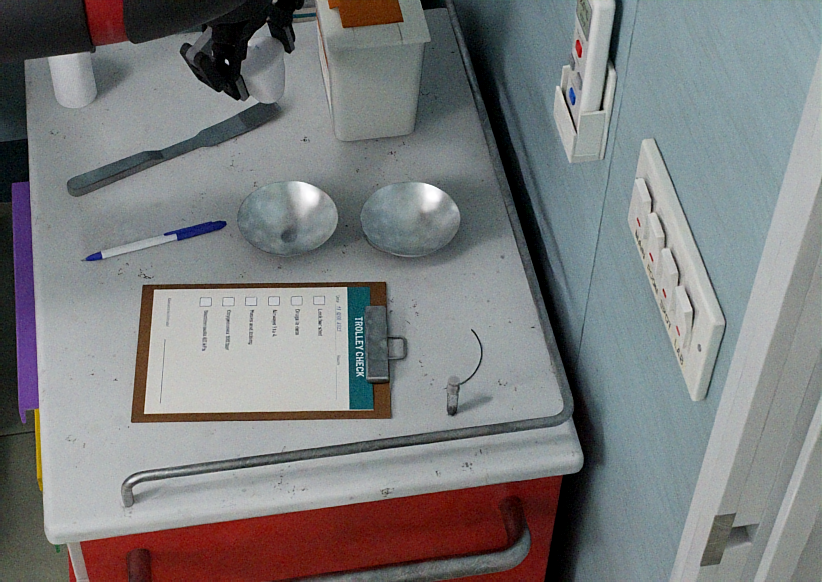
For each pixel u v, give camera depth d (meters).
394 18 1.649
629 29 1.283
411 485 1.472
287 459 1.433
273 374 1.536
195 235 1.647
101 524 1.435
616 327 1.433
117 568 1.525
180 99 1.779
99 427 1.498
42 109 1.764
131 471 1.468
